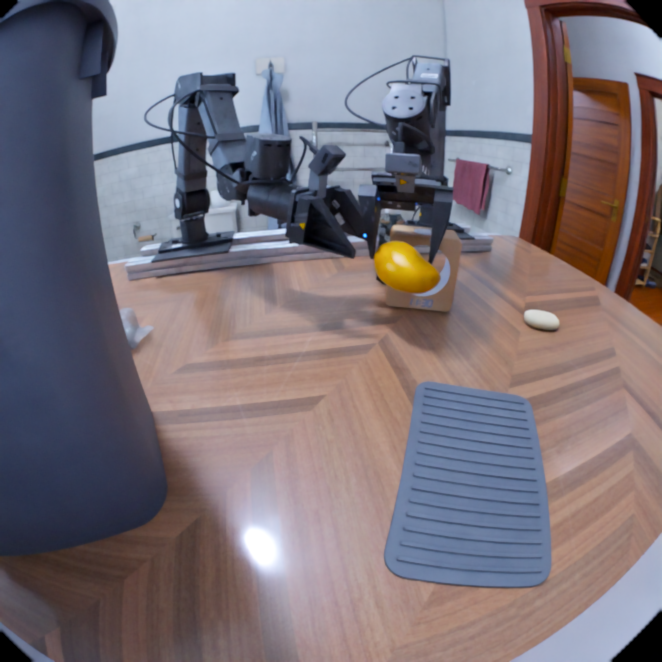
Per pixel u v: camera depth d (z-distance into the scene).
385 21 1.502
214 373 0.410
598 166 1.689
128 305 0.590
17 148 0.083
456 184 1.875
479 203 1.676
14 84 0.063
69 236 0.135
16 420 0.125
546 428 0.304
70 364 0.145
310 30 1.496
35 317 0.120
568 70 0.916
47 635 0.088
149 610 0.157
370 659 0.136
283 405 0.361
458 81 1.654
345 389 0.382
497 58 1.229
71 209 0.135
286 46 1.539
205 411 0.351
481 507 0.235
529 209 1.367
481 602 0.163
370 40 1.577
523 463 0.267
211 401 0.365
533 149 1.226
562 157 1.170
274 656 0.139
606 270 1.847
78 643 0.101
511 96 1.258
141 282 0.691
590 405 0.322
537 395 0.351
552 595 0.147
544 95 1.021
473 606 0.161
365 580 0.194
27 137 0.086
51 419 0.140
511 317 0.518
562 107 1.018
